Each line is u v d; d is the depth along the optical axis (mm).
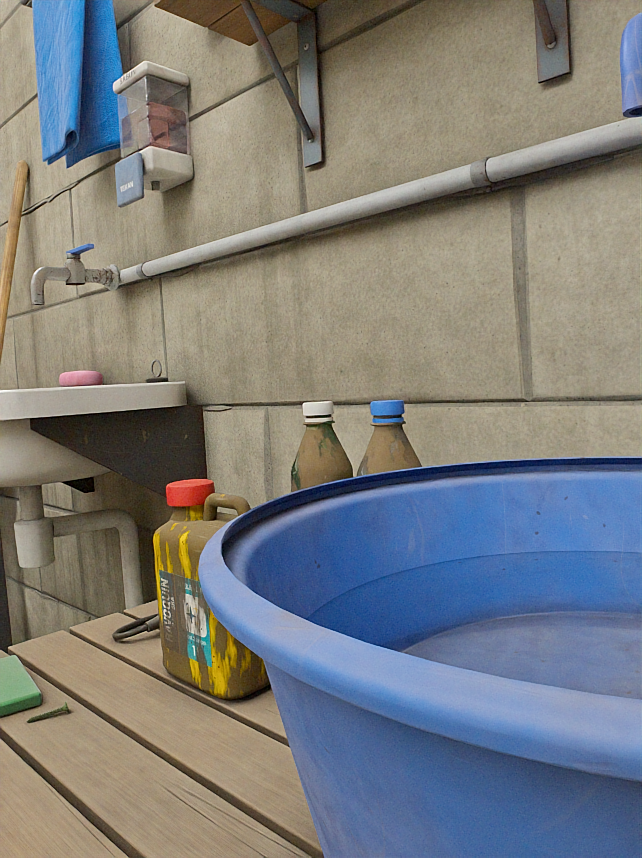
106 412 867
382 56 699
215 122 902
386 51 695
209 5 728
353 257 754
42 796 399
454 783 173
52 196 1260
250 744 451
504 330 631
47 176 1277
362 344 756
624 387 558
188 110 946
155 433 922
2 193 1440
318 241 789
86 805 392
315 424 655
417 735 177
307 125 759
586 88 555
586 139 532
